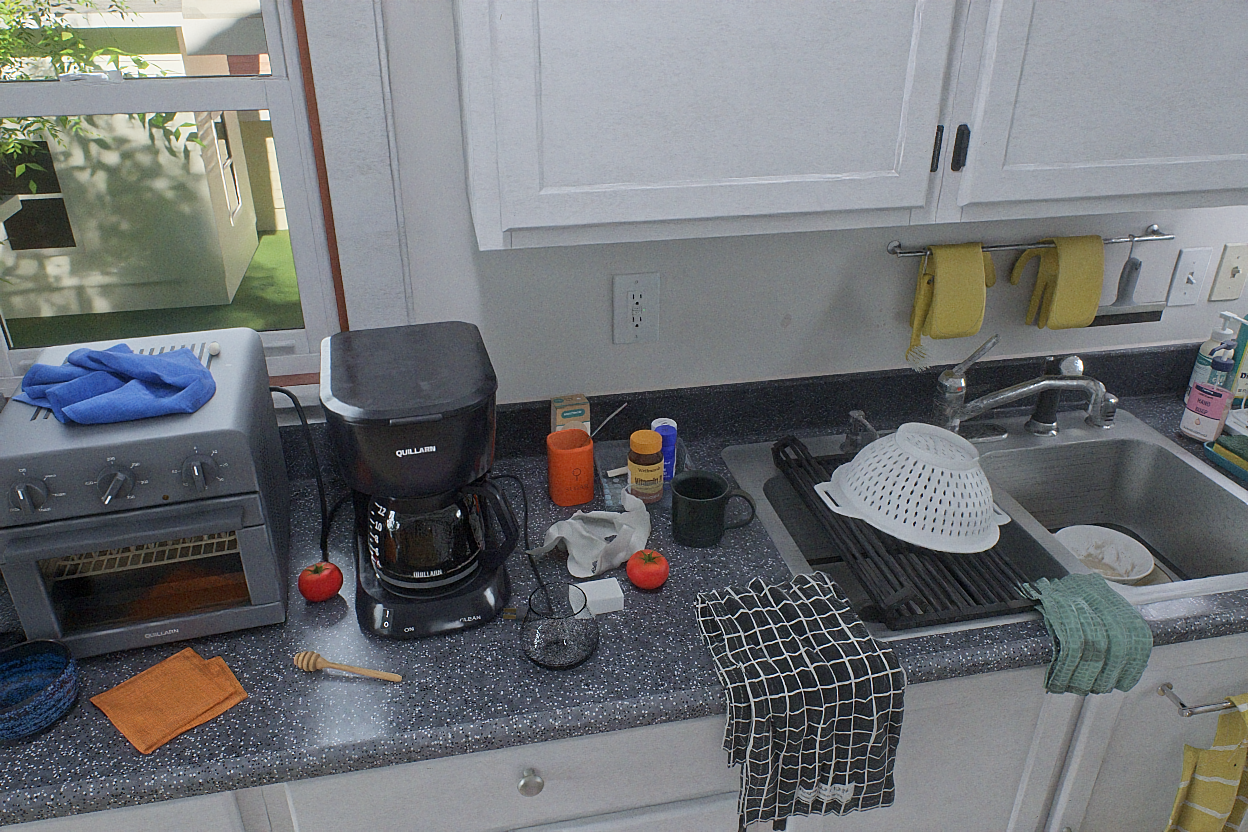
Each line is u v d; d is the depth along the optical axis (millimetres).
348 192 1355
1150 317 1695
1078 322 1654
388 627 1182
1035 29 1147
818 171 1174
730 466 1583
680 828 1244
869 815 1323
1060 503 1714
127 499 1066
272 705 1097
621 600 1242
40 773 1007
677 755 1179
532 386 1578
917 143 1178
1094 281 1625
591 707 1094
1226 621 1244
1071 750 1362
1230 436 1609
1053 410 1669
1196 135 1260
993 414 1762
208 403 1121
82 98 1291
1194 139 1263
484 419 1109
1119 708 1319
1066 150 1231
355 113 1308
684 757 1183
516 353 1545
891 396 1714
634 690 1119
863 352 1682
